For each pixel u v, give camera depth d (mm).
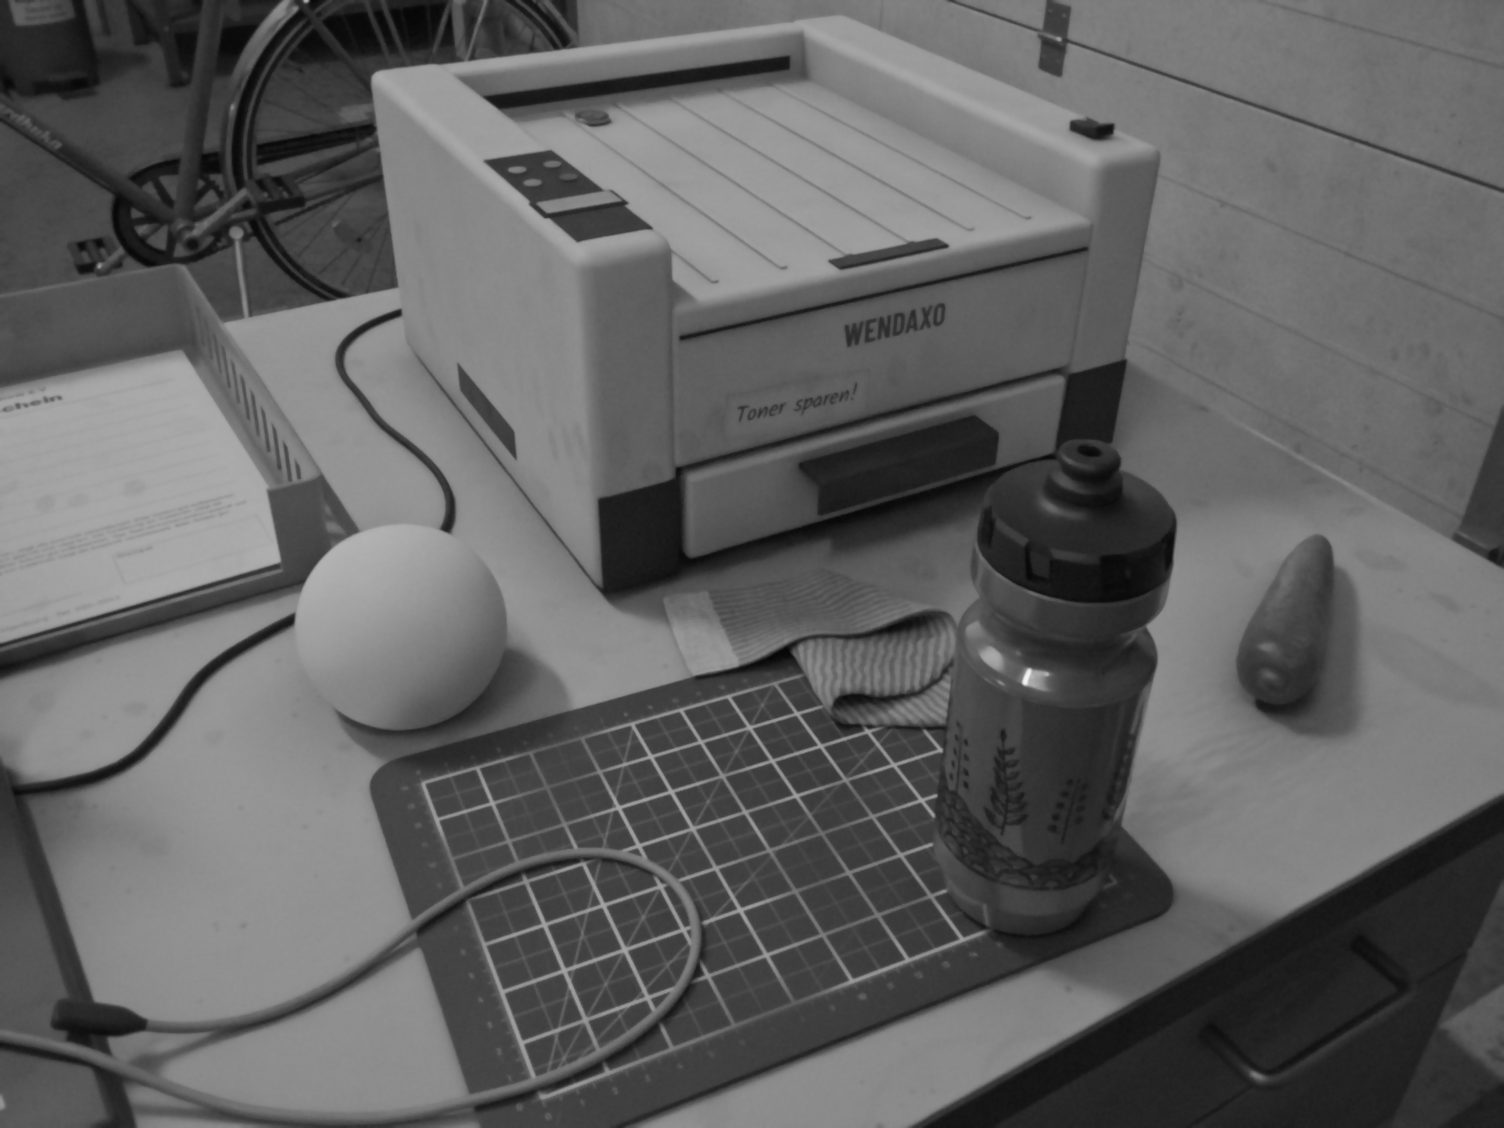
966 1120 518
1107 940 573
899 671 697
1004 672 500
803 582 766
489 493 851
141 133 3771
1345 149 1979
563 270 670
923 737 669
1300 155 2046
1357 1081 857
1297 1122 836
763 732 670
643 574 760
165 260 2558
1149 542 469
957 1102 512
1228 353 2269
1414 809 639
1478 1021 1458
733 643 723
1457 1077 1401
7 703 684
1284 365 2178
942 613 720
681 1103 507
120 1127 484
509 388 801
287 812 626
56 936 546
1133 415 947
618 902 581
